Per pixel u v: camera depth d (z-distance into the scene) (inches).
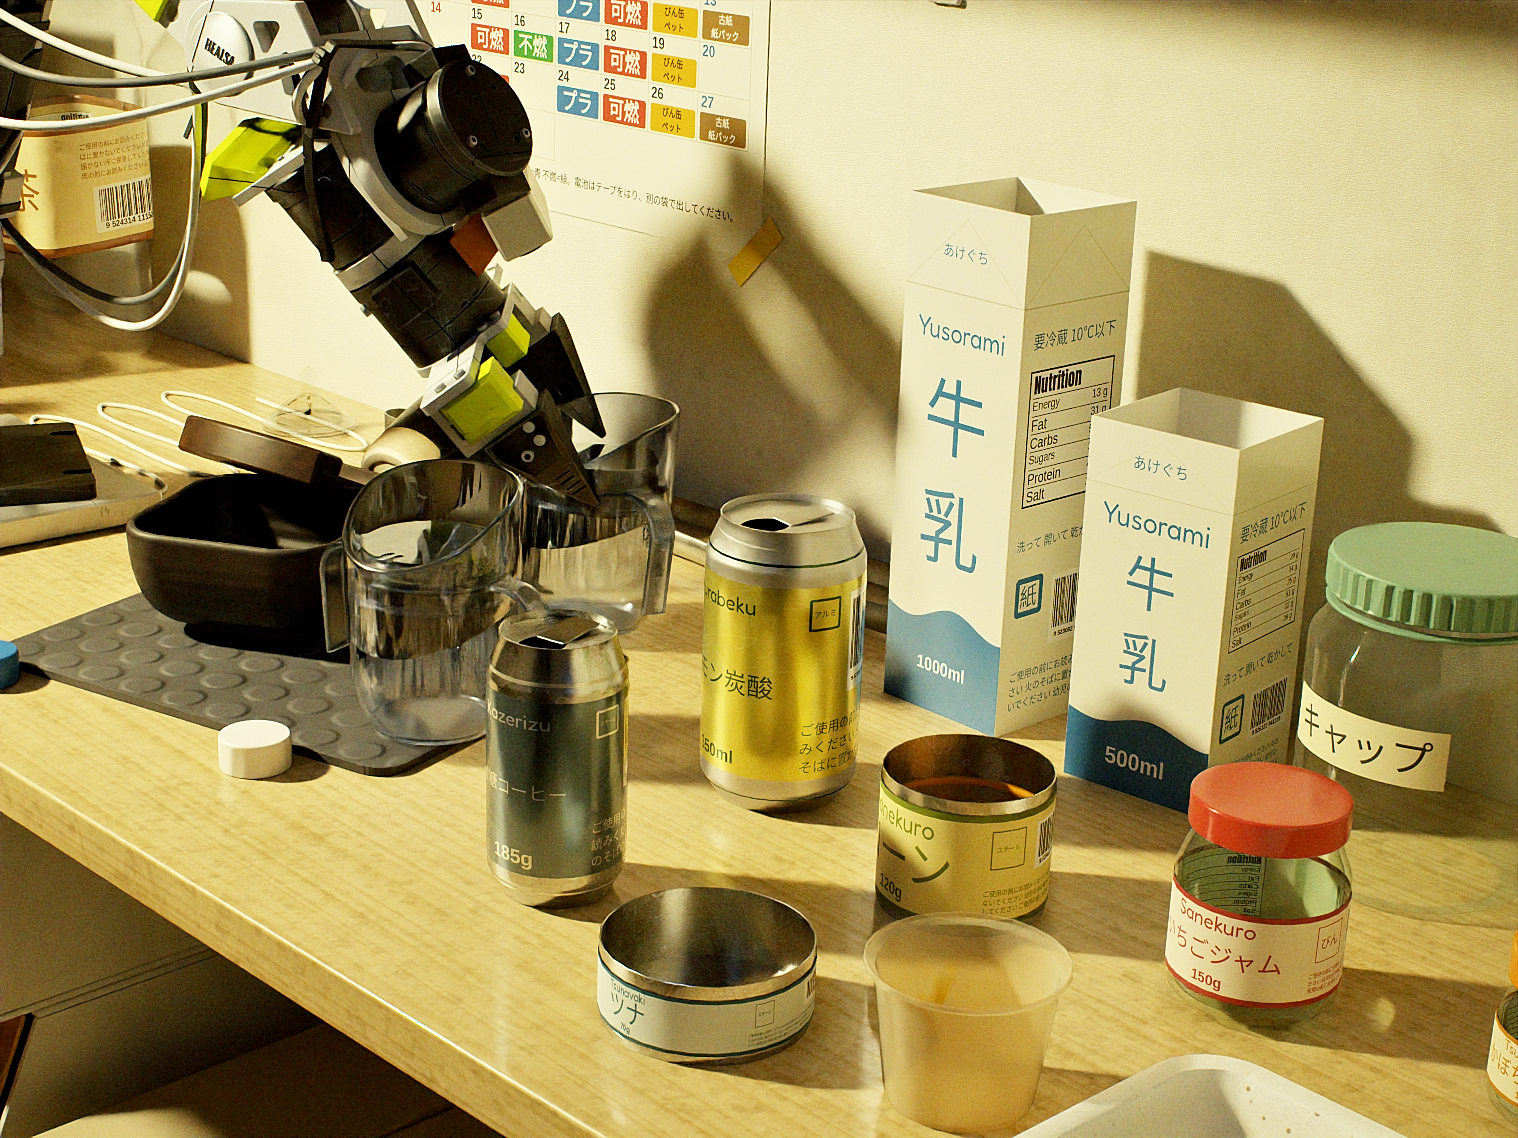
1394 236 40.92
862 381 50.37
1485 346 40.14
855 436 50.83
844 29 48.74
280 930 35.63
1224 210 43.23
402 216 43.30
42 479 52.53
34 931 59.12
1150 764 40.91
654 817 39.81
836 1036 33.33
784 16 49.82
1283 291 42.71
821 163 49.93
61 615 47.60
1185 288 44.17
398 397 61.99
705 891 34.81
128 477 54.08
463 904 36.64
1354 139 41.08
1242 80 42.41
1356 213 41.35
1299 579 41.15
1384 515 42.18
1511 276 39.55
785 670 38.99
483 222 44.91
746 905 34.78
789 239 51.03
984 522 42.63
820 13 49.11
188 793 40.01
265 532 49.05
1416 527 38.74
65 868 59.30
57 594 48.72
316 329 63.97
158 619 47.12
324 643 46.23
